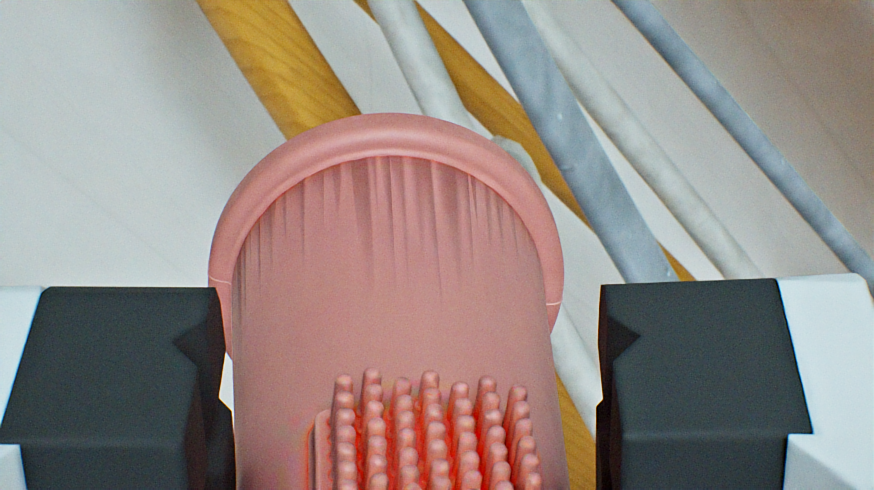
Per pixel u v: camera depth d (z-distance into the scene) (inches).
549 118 15.75
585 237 25.69
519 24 15.58
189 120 20.60
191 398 4.12
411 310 4.94
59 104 19.30
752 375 4.13
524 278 5.39
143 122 20.11
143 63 20.20
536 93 15.66
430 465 4.30
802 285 4.41
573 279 25.39
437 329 4.89
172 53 20.53
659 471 4.02
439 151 5.59
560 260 5.81
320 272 5.16
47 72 19.23
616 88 26.65
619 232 16.25
